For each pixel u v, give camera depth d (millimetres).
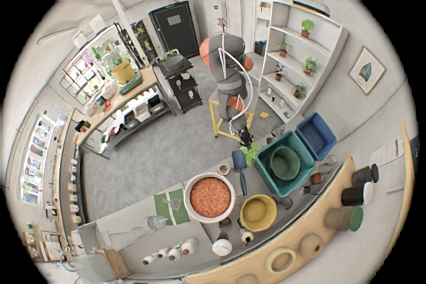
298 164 642
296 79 1340
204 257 564
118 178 1843
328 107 1056
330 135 650
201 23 2459
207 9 1753
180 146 1916
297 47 952
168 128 2093
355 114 652
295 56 1088
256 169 794
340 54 468
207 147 1846
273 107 1842
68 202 1317
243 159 821
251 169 800
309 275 122
